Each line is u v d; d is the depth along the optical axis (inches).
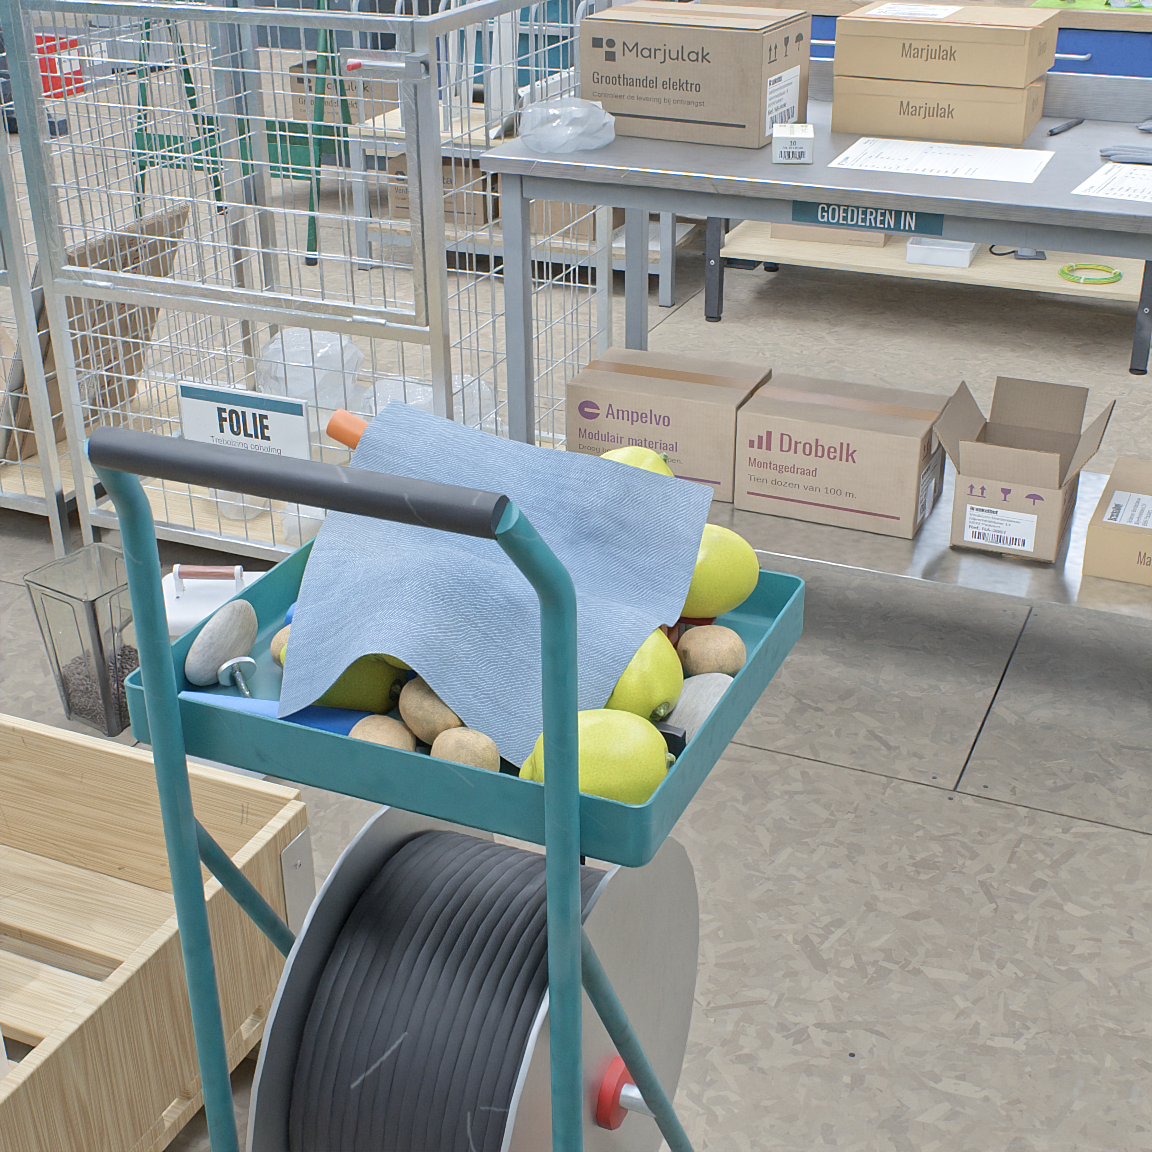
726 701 45.43
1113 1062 78.55
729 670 48.64
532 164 99.47
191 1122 75.77
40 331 125.43
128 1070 65.62
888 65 102.41
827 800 98.06
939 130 102.81
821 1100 76.57
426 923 51.92
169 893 81.62
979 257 170.72
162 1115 68.52
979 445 101.07
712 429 110.80
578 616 45.75
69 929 79.23
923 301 183.59
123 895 81.52
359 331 107.14
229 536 119.84
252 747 45.17
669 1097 61.37
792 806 97.55
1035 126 106.08
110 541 130.81
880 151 100.17
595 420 113.99
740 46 98.95
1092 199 89.48
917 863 92.51
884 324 176.62
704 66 100.50
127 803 80.01
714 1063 78.77
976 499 103.94
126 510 41.72
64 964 84.32
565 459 49.89
